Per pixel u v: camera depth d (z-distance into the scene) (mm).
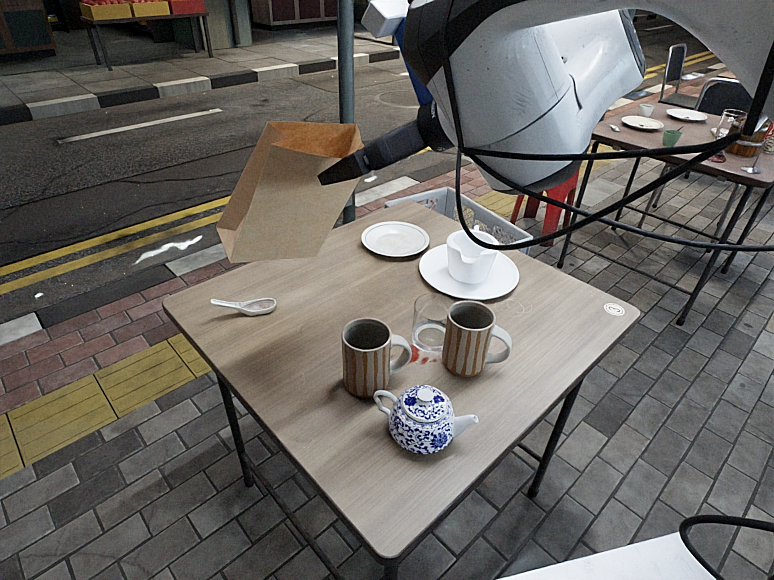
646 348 2049
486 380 871
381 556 617
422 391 725
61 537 1344
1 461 1535
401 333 971
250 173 636
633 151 270
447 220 1373
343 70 2313
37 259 2494
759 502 1477
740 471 1568
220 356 905
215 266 2481
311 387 848
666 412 1762
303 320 997
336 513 679
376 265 1173
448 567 1308
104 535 1352
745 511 1454
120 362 1910
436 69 333
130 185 3258
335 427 779
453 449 750
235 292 1070
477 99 336
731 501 1479
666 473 1555
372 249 1198
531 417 805
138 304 2214
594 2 246
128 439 1614
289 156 578
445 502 678
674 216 3077
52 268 2430
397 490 692
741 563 1325
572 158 302
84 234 2710
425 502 677
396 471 717
